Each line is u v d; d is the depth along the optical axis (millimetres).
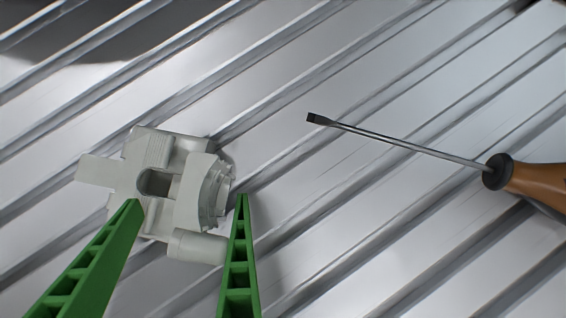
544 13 181
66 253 160
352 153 168
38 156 168
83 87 174
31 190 167
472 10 181
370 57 177
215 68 176
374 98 185
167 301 156
